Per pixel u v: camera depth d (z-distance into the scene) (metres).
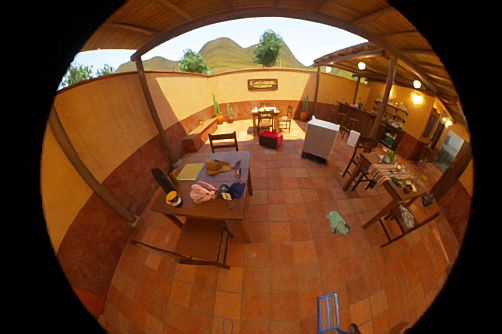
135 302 0.475
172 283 0.797
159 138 1.950
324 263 0.950
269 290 0.822
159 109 1.814
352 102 4.040
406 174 0.841
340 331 0.339
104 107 0.675
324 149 1.983
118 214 1.010
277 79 3.814
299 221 1.382
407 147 2.209
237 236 1.283
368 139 1.390
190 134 2.960
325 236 1.184
